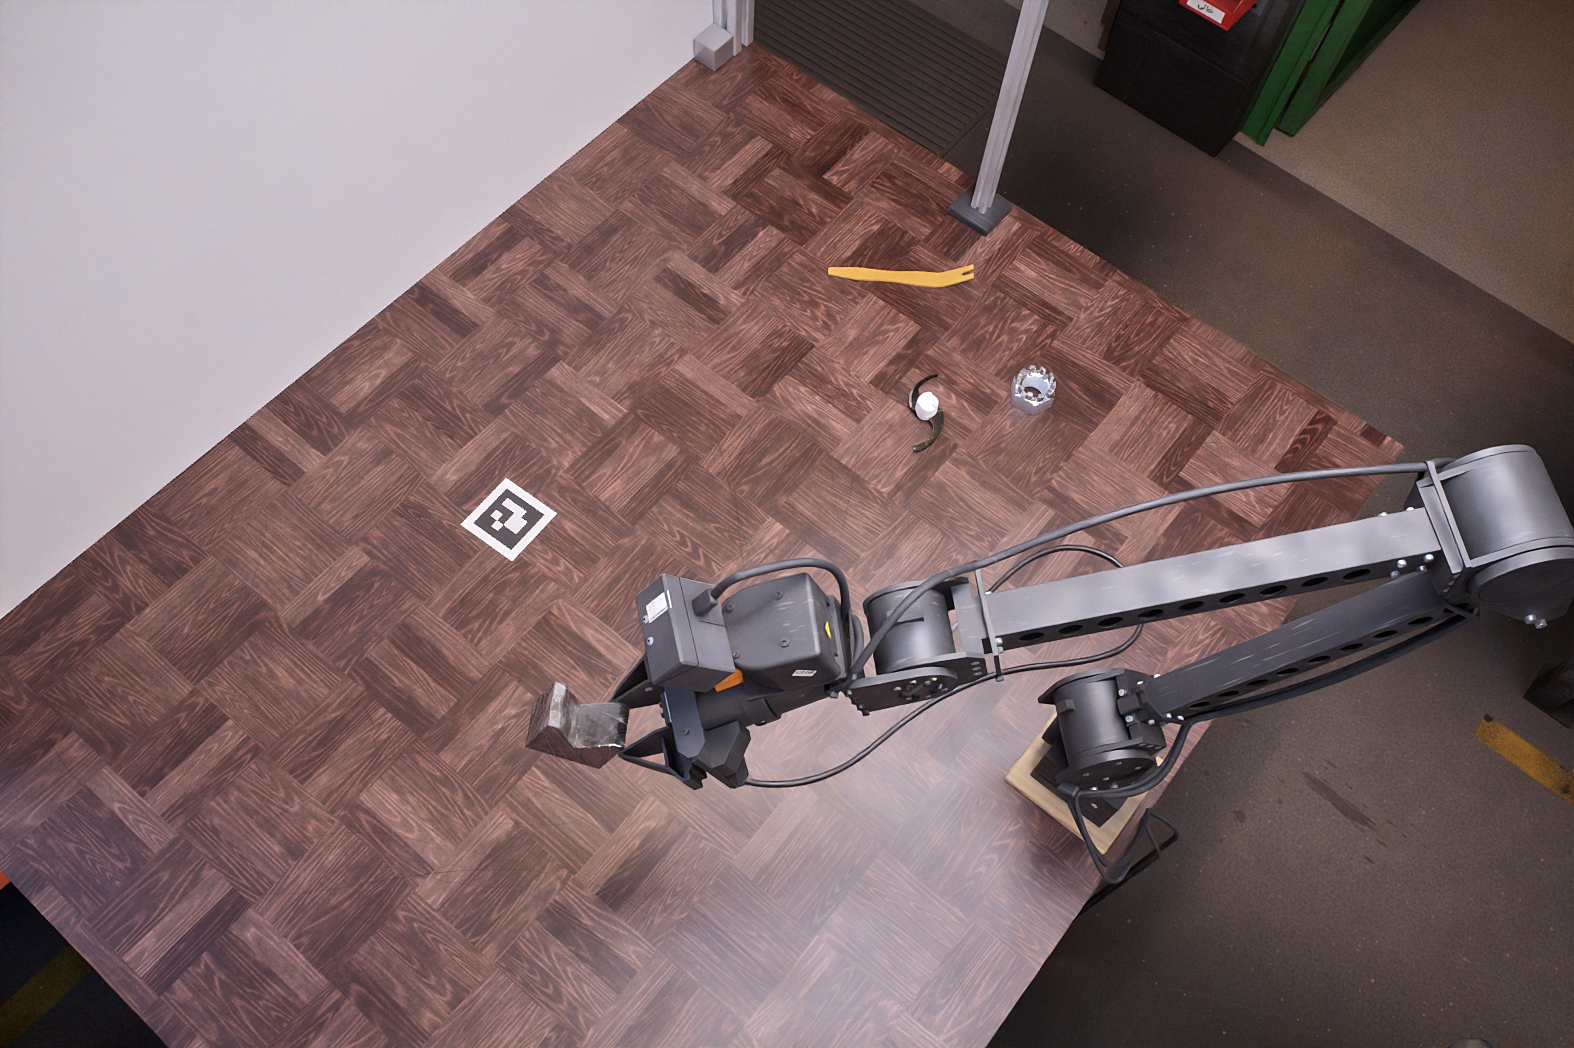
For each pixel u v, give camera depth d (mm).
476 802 1237
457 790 1242
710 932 1192
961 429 1458
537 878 1207
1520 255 2616
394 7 1229
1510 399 2452
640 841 1228
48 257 1087
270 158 1218
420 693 1285
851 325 1517
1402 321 2525
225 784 1234
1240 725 2125
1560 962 1973
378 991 1155
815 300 1531
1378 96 2805
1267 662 1010
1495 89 2831
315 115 1231
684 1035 1150
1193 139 2703
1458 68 2856
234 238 1243
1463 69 2855
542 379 1462
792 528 1390
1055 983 1923
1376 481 1452
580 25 1472
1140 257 2569
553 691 904
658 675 795
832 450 1437
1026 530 1402
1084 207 2622
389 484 1391
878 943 1195
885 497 1413
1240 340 2486
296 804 1228
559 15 1432
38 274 1089
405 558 1352
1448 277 2581
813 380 1479
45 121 1009
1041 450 1450
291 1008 1145
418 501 1383
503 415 1438
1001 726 1298
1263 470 1451
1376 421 2414
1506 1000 1943
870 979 1180
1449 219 2652
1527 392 2461
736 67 1700
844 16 2834
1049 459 1445
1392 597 947
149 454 1329
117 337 1200
